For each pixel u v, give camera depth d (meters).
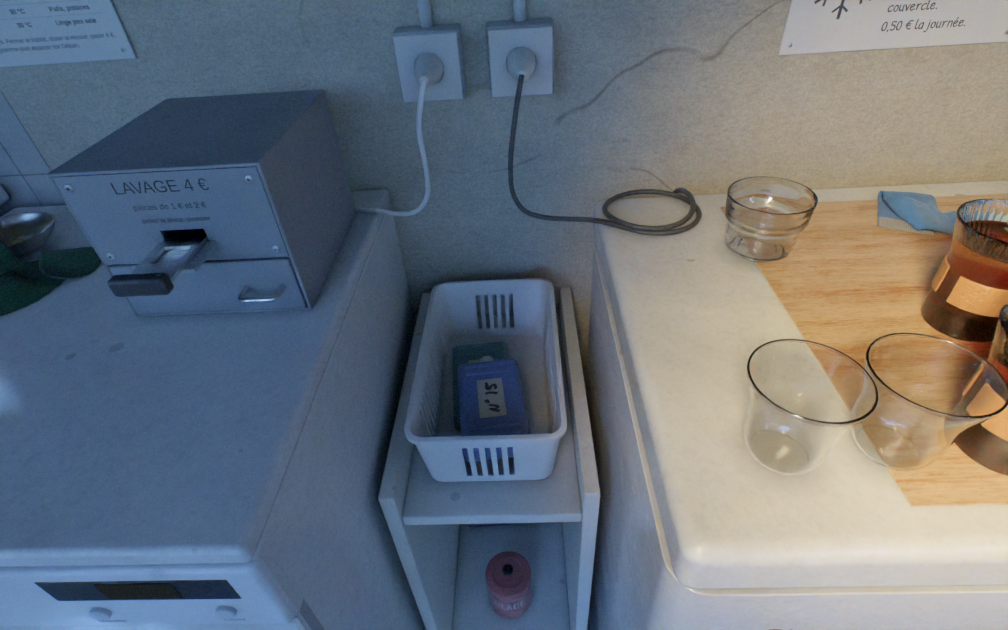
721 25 0.701
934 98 0.756
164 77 0.752
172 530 0.391
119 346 0.559
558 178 0.839
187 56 0.734
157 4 0.695
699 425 0.436
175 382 0.512
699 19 0.697
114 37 0.715
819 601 0.399
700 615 0.418
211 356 0.538
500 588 0.998
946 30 0.696
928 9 0.681
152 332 0.574
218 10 0.698
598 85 0.751
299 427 0.476
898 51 0.718
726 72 0.738
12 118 0.790
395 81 0.751
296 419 0.472
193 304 0.582
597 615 0.909
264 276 0.557
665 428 0.437
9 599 0.425
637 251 0.640
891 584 0.372
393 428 0.734
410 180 0.845
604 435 0.734
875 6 0.680
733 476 0.398
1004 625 0.421
